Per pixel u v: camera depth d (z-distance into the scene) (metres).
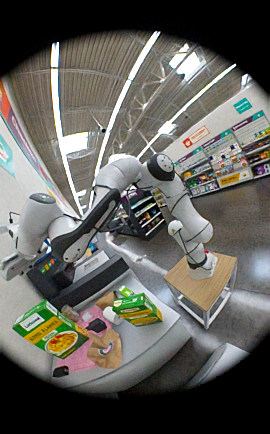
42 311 0.165
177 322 0.204
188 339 0.244
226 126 1.231
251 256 0.446
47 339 0.108
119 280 0.577
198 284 0.357
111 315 0.272
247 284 0.307
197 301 0.276
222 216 1.341
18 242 0.147
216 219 1.410
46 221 0.185
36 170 1.717
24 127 1.149
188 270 0.489
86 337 0.198
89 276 0.541
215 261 0.397
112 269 0.572
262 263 0.296
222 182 2.122
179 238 0.416
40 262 0.458
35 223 0.159
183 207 0.340
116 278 0.571
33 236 0.167
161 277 1.100
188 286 0.386
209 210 1.861
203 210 2.064
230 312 0.250
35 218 0.156
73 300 0.420
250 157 1.123
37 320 0.133
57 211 0.214
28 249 0.163
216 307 0.368
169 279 0.515
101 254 0.854
